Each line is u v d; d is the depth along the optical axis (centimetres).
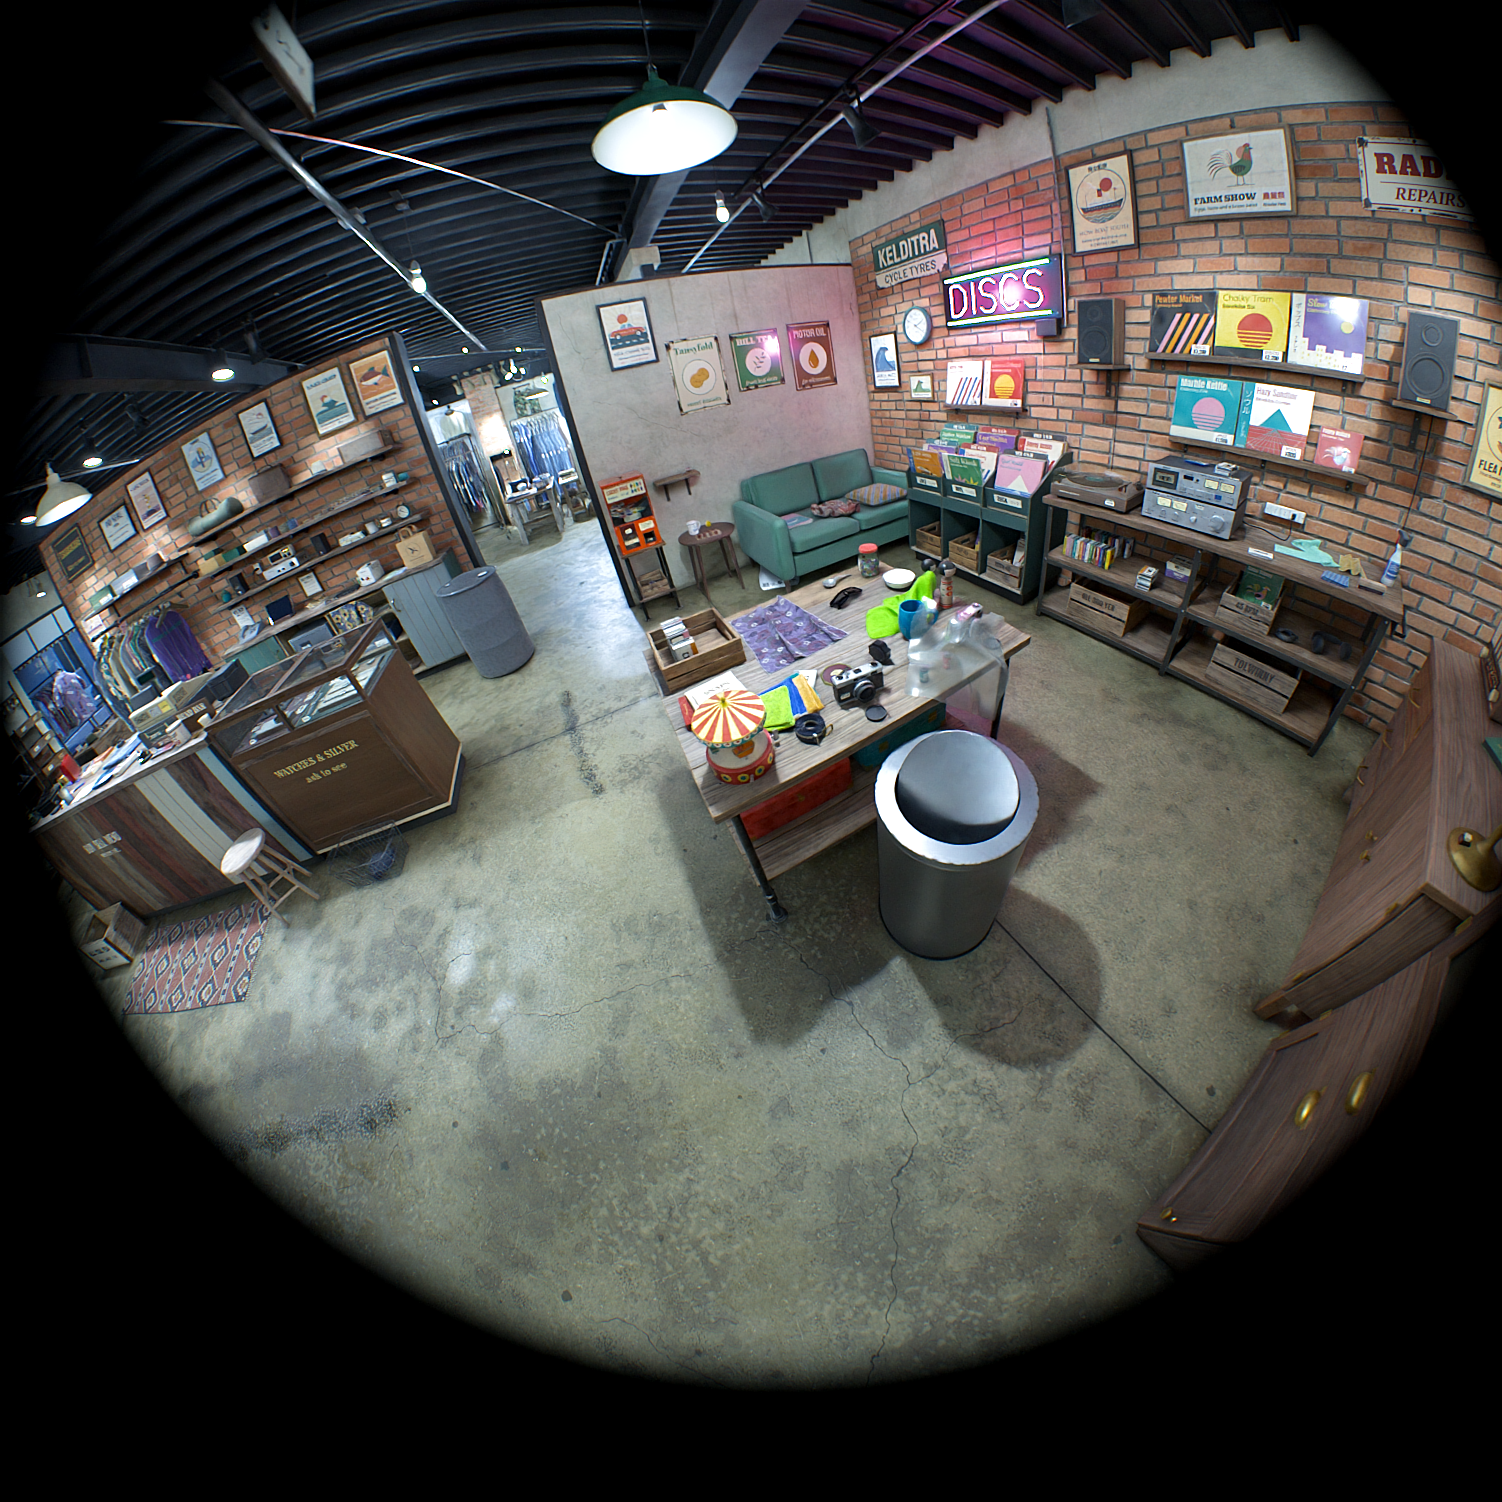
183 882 104.4
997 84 132.9
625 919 132.0
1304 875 84.7
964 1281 33.0
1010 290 216.6
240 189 66.3
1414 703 63.5
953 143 194.2
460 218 177.0
